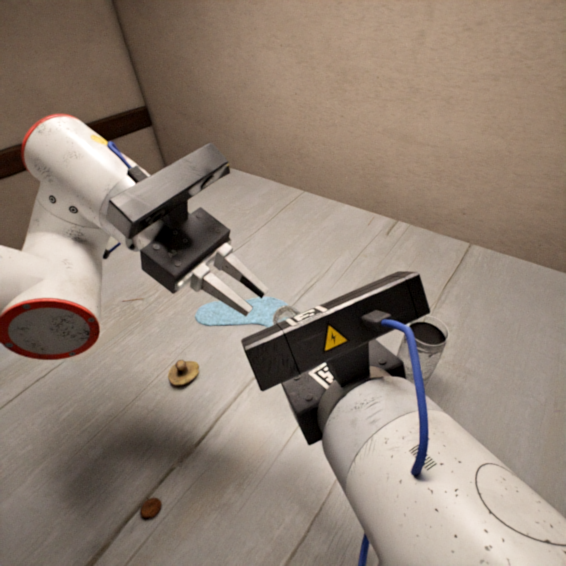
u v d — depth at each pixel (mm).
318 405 233
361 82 959
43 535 454
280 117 1197
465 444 159
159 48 1354
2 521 468
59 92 1336
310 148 1198
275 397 589
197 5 1133
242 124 1326
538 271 801
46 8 1207
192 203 1099
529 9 678
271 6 985
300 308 741
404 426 170
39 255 324
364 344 210
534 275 791
